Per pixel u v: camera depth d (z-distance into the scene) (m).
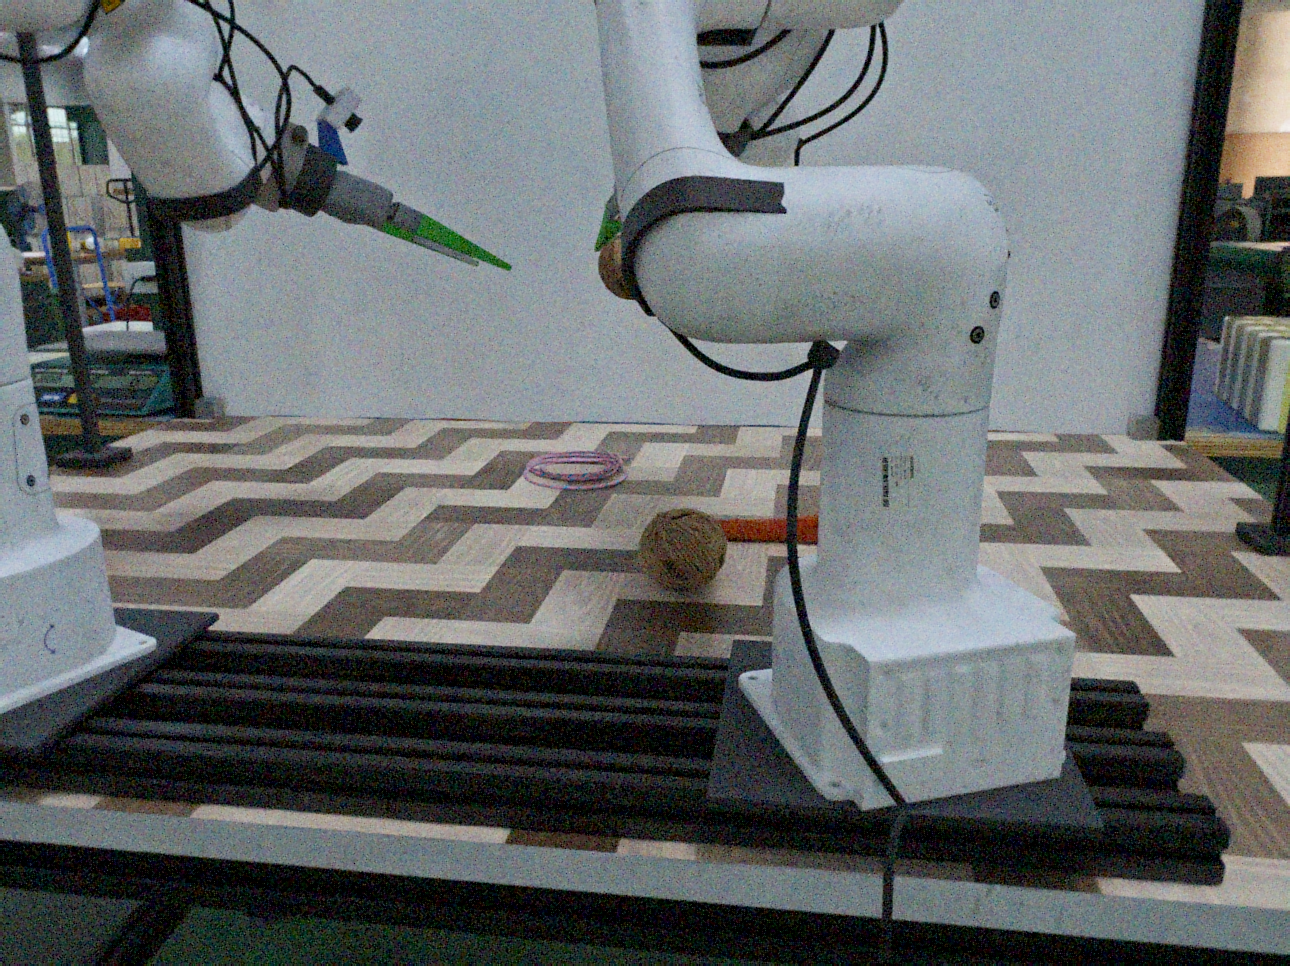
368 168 1.377
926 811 0.479
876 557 0.501
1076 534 0.955
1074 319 1.289
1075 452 1.237
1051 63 1.223
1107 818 0.482
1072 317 1.289
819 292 0.456
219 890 0.568
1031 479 1.130
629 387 1.410
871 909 0.498
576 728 0.578
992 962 0.508
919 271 0.458
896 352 0.477
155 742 0.559
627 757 0.538
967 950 0.514
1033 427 1.335
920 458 0.483
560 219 1.355
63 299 1.193
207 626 0.700
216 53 0.798
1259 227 6.782
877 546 0.499
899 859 0.504
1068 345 1.298
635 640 0.747
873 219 0.453
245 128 0.850
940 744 0.480
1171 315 1.250
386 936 1.664
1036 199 1.266
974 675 0.475
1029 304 1.300
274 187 0.875
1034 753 0.496
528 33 1.294
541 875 0.522
